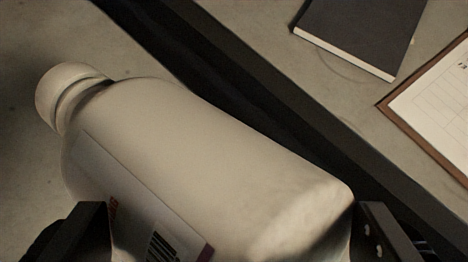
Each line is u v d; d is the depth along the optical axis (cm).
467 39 42.4
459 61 40.6
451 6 45.5
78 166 13.0
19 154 39.9
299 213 9.4
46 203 38.0
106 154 12.2
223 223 9.6
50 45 46.9
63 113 16.8
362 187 42.5
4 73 44.1
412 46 41.4
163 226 10.3
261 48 38.2
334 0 41.5
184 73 55.0
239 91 48.0
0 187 38.1
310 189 9.9
